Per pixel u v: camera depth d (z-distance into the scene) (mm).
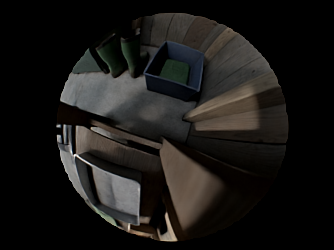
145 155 308
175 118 592
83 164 215
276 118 82
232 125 239
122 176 214
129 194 278
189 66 584
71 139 285
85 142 249
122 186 275
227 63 306
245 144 170
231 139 227
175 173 117
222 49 353
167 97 587
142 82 554
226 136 253
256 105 137
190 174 79
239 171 68
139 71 514
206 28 248
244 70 194
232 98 180
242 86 146
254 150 136
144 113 551
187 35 385
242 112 203
